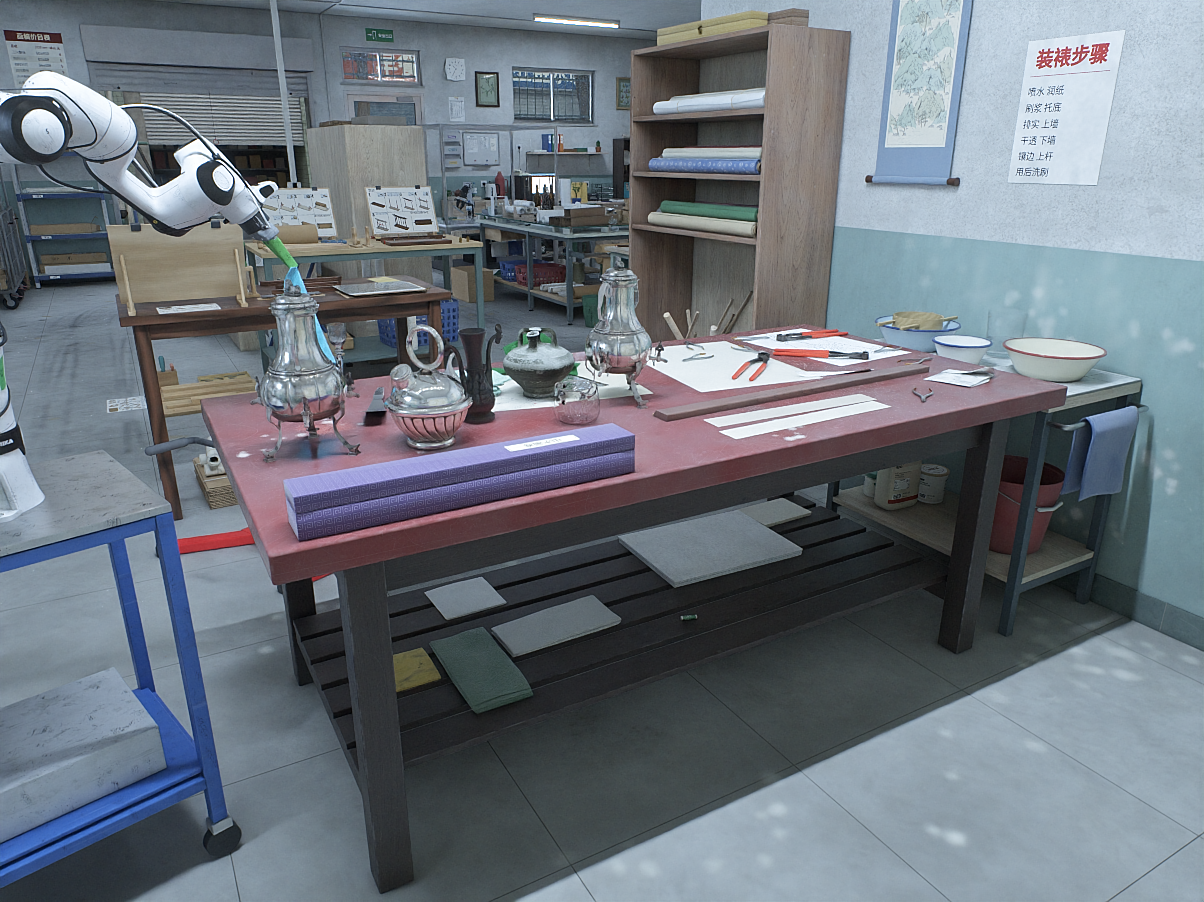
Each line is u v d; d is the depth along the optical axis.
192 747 1.732
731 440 1.789
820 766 2.001
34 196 8.813
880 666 2.393
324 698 1.959
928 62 2.928
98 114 1.474
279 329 1.615
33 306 8.032
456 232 11.074
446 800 1.894
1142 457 2.531
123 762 1.608
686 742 2.082
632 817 1.846
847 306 3.460
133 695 1.732
